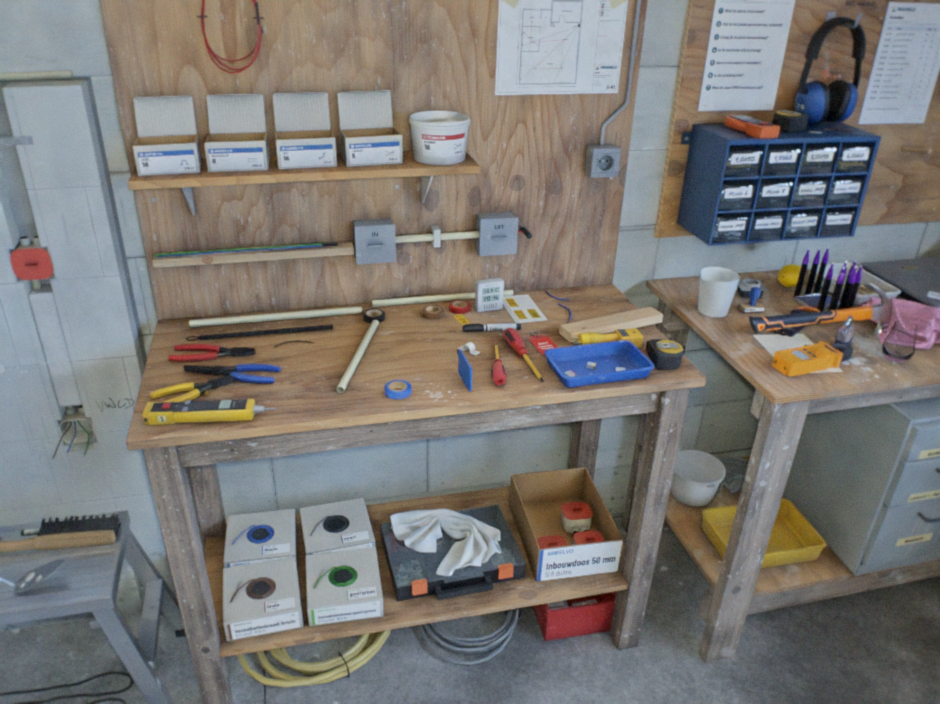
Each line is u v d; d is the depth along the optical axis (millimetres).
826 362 1620
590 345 1644
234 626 1699
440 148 1598
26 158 1470
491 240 1824
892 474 1796
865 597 2185
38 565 1610
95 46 1491
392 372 1583
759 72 1823
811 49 1769
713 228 1809
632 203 1939
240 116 1583
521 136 1767
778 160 1762
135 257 1713
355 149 1581
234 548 1894
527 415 1580
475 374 1583
